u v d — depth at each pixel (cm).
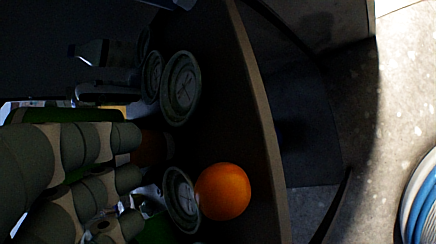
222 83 17.6
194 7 20.8
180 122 19.8
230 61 16.5
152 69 29.5
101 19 32.0
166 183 24.6
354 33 50.6
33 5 17.3
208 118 19.5
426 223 21.6
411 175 39.0
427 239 18.1
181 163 24.5
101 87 29.9
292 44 60.8
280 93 72.1
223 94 17.5
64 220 5.2
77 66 45.9
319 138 59.9
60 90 55.0
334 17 42.5
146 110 34.7
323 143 58.7
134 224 11.4
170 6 22.8
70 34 31.8
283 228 13.5
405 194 39.2
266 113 15.4
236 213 12.4
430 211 21.5
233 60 16.2
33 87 44.0
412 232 27.7
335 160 54.9
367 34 49.9
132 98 35.2
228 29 16.4
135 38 43.7
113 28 36.7
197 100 17.4
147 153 21.7
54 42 31.2
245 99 15.4
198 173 21.5
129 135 10.8
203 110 20.1
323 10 39.8
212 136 19.1
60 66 41.7
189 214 22.2
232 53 16.2
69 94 32.4
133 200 38.0
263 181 14.3
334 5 36.7
